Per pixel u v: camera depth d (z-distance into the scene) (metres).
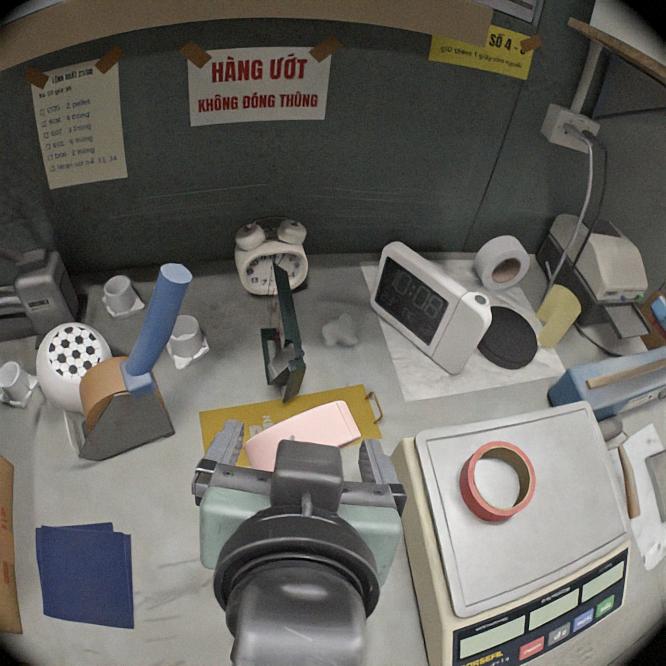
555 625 0.330
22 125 0.426
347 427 0.232
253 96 0.510
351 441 0.236
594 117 0.576
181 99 0.489
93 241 0.641
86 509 0.432
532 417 0.474
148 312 0.383
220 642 0.358
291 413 0.563
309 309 0.685
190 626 0.364
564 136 0.584
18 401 0.497
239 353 0.616
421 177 0.676
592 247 0.660
